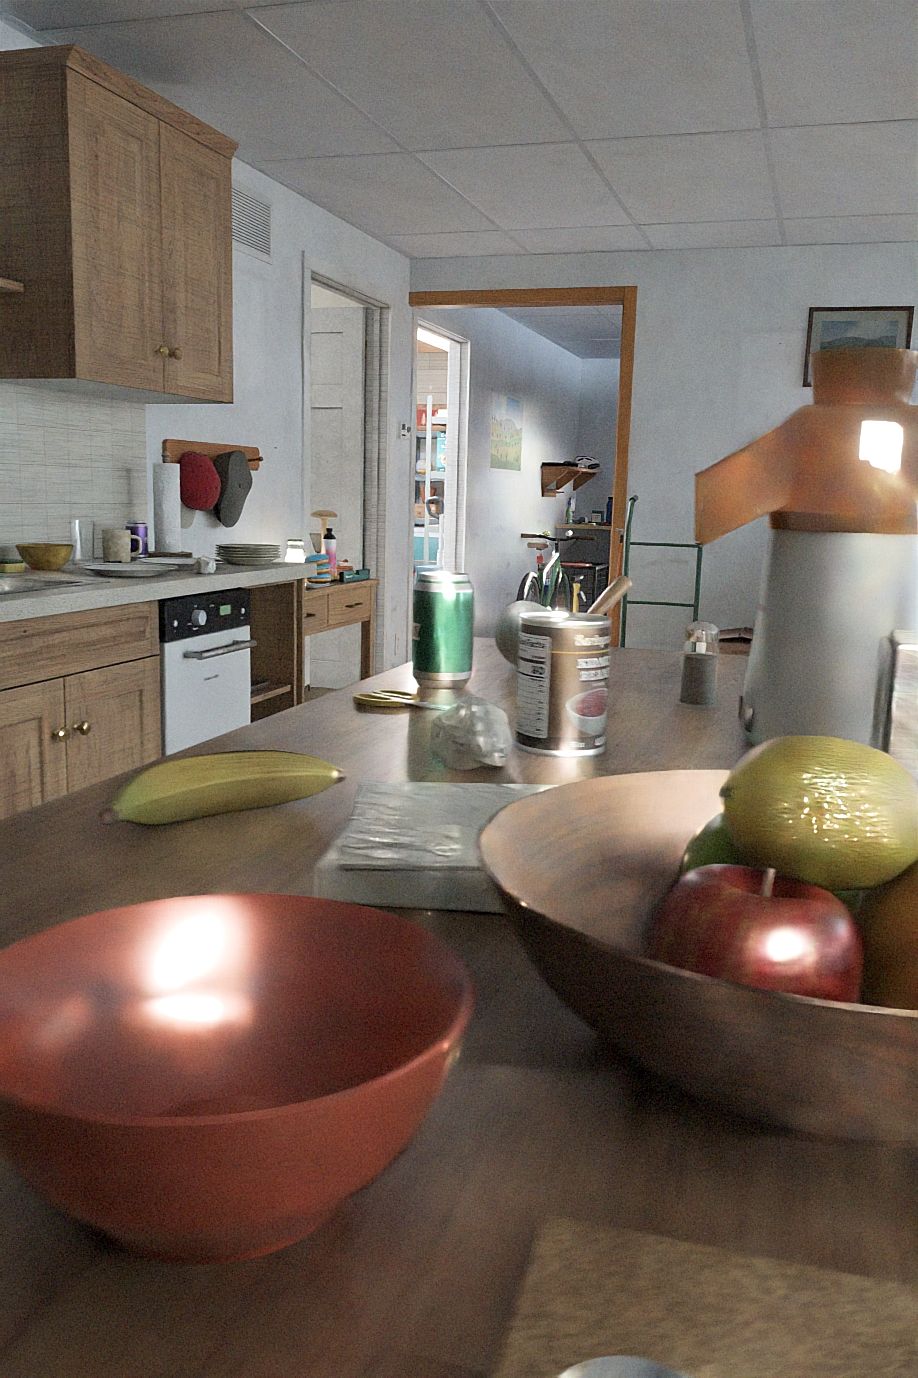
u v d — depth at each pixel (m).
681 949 0.386
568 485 9.786
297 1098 0.376
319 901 0.400
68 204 2.752
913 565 0.886
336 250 4.966
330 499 5.825
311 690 4.642
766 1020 0.316
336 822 0.715
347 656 5.921
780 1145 0.371
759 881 0.417
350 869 0.569
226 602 3.098
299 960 0.397
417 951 0.373
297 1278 0.302
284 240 4.501
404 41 2.993
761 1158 0.363
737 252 5.333
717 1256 0.307
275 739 0.944
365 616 4.629
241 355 4.249
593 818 0.527
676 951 0.388
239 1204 0.276
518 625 1.317
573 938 0.348
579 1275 0.298
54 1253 0.309
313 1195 0.285
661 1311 0.286
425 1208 0.333
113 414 3.509
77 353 2.818
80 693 2.535
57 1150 0.270
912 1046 0.308
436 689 1.203
